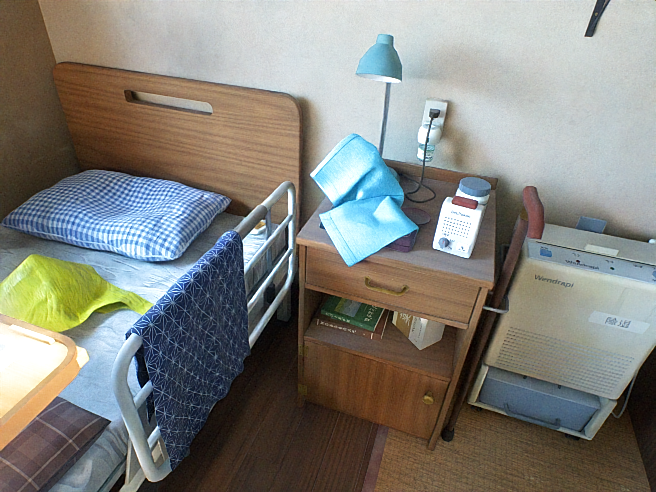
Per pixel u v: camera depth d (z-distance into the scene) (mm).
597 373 1056
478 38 1025
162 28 1274
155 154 1449
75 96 1429
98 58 1403
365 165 932
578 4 930
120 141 1469
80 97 1424
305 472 1121
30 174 1468
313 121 1275
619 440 1240
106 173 1358
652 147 1027
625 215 1129
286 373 1381
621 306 942
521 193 1187
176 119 1346
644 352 983
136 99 1440
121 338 961
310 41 1155
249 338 1092
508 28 994
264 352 1449
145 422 835
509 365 1133
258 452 1159
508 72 1042
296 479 1105
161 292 1090
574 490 1116
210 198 1342
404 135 1208
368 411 1182
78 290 1018
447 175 1175
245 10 1168
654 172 1054
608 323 974
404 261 868
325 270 961
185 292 719
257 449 1166
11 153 1389
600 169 1090
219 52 1256
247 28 1192
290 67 1211
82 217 1186
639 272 928
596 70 982
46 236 1212
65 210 1202
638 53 941
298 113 1203
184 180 1468
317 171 958
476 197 959
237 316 930
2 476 624
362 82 1168
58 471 670
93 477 744
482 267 863
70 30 1381
